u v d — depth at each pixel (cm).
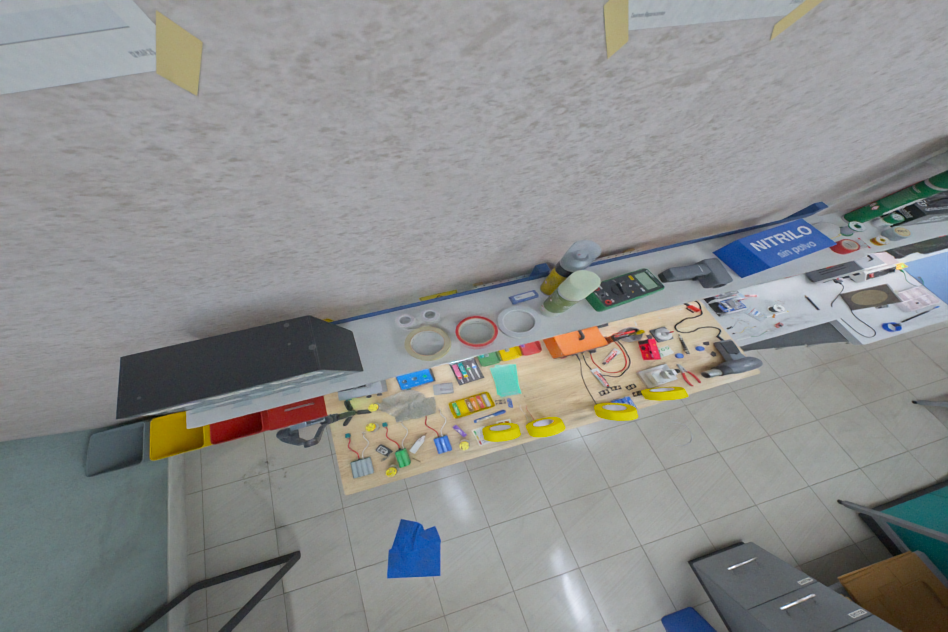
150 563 128.6
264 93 17.8
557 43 19.3
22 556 98.2
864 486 156.9
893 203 68.5
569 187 36.7
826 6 21.6
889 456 163.1
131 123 17.5
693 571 140.9
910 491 156.1
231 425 135.7
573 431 167.4
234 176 22.9
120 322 41.1
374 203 30.2
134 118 17.3
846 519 150.5
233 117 18.7
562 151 29.8
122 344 48.7
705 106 28.7
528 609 134.9
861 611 99.2
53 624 98.5
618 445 164.5
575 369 94.4
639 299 56.1
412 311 54.7
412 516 149.7
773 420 170.7
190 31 14.3
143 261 29.9
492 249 49.4
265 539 145.1
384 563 141.5
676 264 59.6
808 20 22.4
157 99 16.7
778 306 107.1
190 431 140.3
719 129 32.9
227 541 144.7
